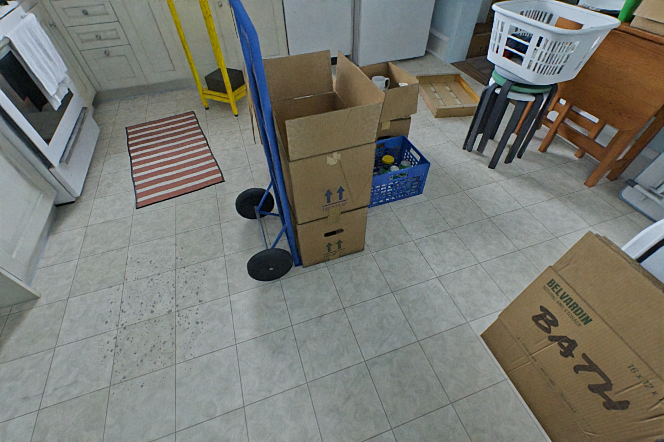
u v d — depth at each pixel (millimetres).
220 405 1059
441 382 1094
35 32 1593
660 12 1268
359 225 1327
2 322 1279
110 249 1527
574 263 803
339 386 1092
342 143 975
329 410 1043
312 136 908
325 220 1230
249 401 1066
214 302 1322
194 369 1140
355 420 1022
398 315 1266
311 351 1176
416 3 2647
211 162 1984
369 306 1295
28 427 1027
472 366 1128
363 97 1042
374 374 1116
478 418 1019
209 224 1627
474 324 1234
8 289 1262
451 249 1486
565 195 1722
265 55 2690
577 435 884
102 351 1191
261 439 992
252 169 1934
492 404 1046
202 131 2237
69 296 1355
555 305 875
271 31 2568
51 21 2074
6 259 1233
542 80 1440
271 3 2435
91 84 2416
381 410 1040
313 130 890
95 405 1067
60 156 1629
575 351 844
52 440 1001
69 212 1708
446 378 1103
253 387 1095
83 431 1016
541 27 1314
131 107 2513
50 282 1406
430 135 2152
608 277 732
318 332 1225
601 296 755
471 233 1551
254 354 1172
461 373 1113
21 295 1307
